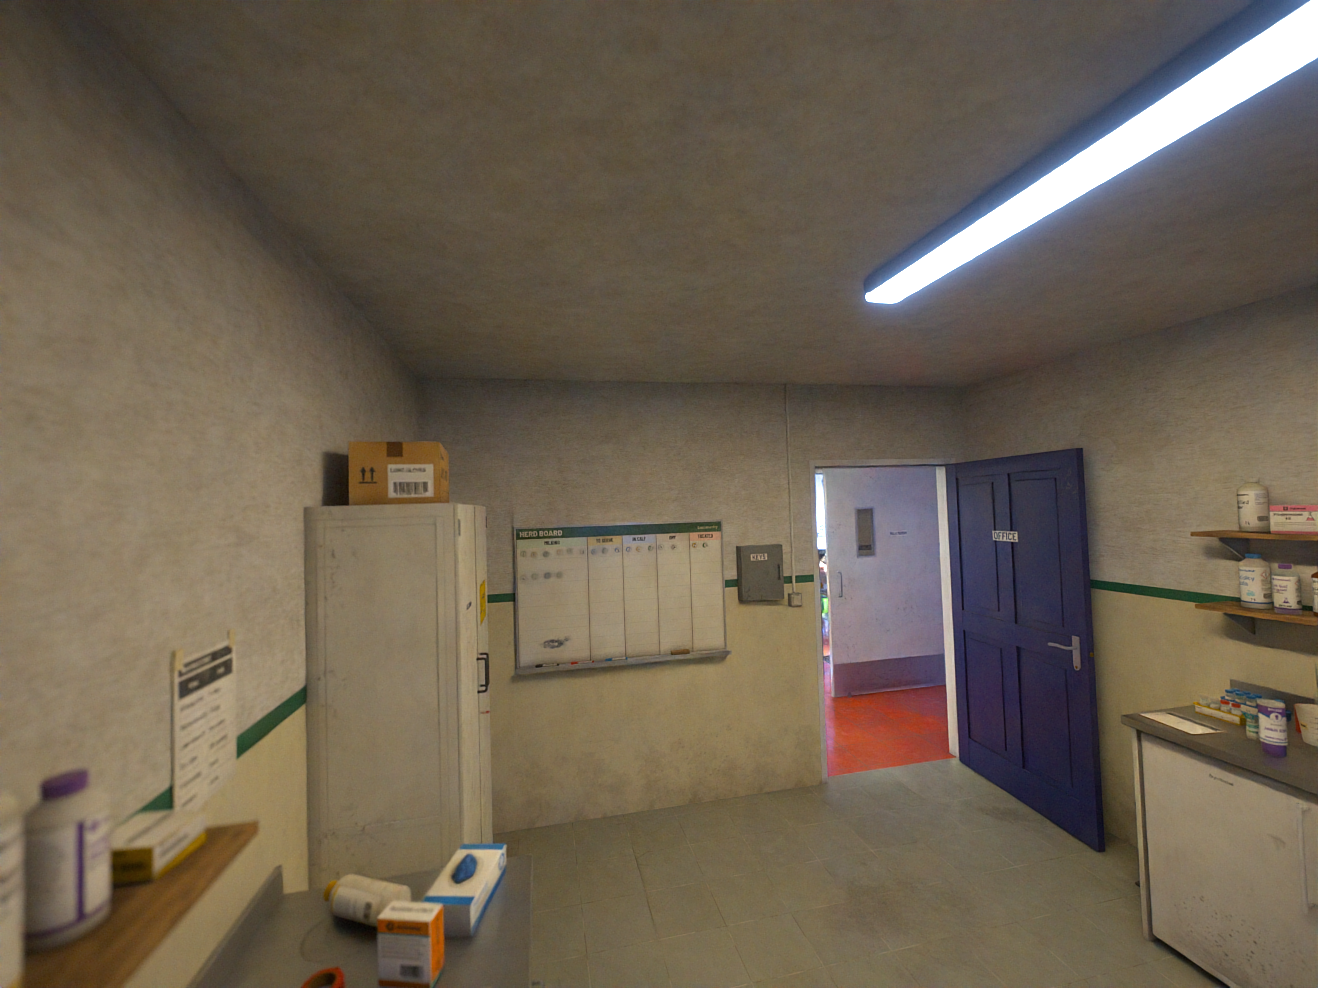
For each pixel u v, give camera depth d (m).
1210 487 2.502
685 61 0.982
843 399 3.740
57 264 0.780
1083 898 2.505
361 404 2.129
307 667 1.564
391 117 1.096
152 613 0.953
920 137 1.208
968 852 2.856
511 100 1.061
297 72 0.979
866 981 2.107
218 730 1.131
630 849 2.971
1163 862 2.188
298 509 1.545
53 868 0.603
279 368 1.451
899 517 5.372
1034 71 1.030
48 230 0.767
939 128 1.180
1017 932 2.321
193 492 1.075
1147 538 2.766
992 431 3.689
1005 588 3.370
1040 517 3.108
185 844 0.760
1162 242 1.753
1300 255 1.884
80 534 0.808
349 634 1.590
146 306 0.957
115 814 0.860
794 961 2.210
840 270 1.887
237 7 0.851
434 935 1.090
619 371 3.173
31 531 0.730
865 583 5.266
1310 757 1.888
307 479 1.611
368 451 1.725
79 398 0.812
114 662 0.866
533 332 2.436
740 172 1.314
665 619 3.405
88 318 0.832
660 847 2.980
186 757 1.028
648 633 3.379
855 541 5.260
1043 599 3.102
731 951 2.270
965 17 0.910
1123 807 2.913
